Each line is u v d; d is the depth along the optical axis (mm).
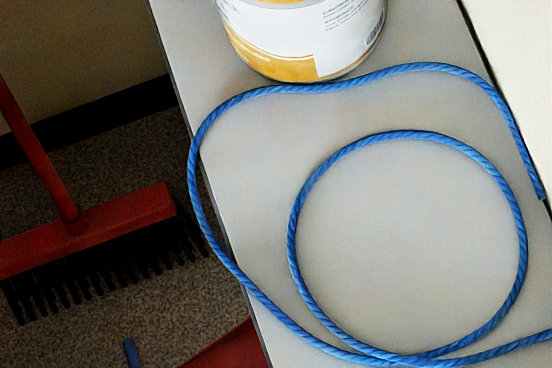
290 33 963
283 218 1009
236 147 1028
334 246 1001
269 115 1036
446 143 1022
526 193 1012
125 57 2018
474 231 1003
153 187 1978
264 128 1033
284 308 986
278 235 1004
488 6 976
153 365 2054
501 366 969
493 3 956
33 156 1780
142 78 2090
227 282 2096
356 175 1019
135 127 2185
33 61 1933
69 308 2086
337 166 1022
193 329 2072
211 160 1025
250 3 932
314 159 1024
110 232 1960
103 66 2017
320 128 1032
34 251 1943
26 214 2138
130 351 2033
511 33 934
